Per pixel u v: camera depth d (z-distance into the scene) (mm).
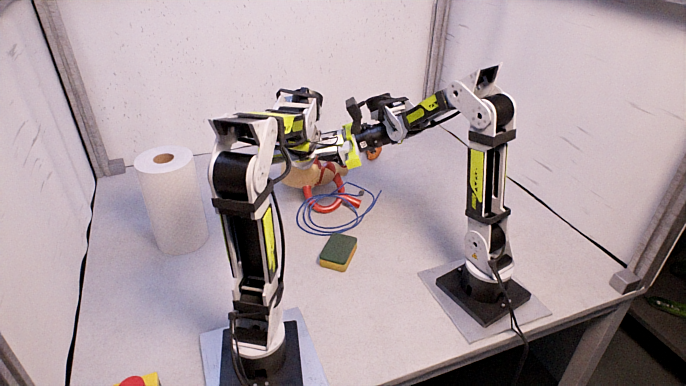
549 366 1594
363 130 1036
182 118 1369
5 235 664
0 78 769
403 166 1391
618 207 1013
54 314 789
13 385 496
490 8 1281
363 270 1007
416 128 936
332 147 972
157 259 1034
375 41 1466
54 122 1013
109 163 1328
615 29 935
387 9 1423
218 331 855
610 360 1615
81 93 1186
